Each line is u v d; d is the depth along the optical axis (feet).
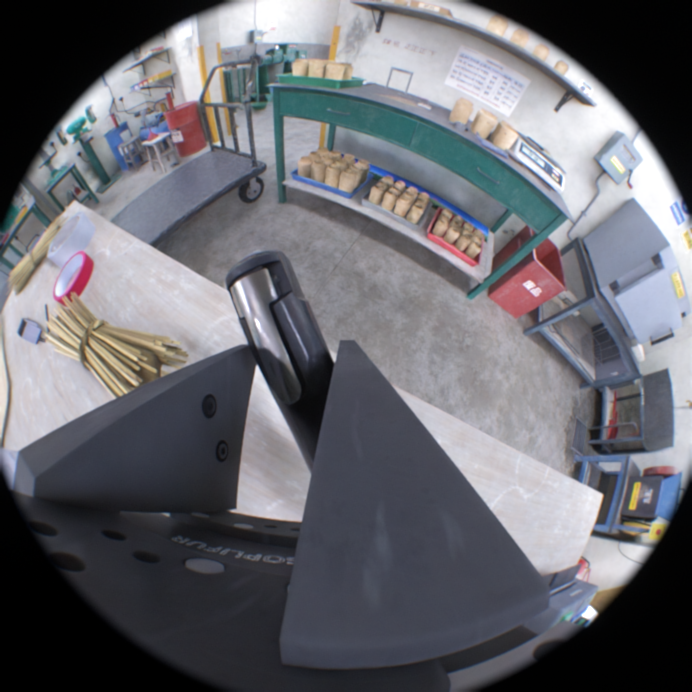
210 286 0.684
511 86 1.323
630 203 1.272
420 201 3.561
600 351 3.835
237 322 0.664
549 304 3.913
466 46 0.998
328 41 5.838
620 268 1.730
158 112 3.152
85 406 0.455
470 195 3.935
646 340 1.705
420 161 3.807
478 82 1.594
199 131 4.082
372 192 3.434
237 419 0.261
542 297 3.326
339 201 3.599
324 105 1.921
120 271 0.636
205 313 0.654
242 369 0.288
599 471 2.648
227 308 0.672
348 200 3.644
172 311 0.635
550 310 3.855
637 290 1.452
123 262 0.650
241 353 0.288
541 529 0.574
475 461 0.644
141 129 3.450
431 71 1.782
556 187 1.793
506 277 3.685
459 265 3.572
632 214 1.287
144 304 0.621
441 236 3.658
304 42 5.093
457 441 0.658
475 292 3.860
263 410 0.601
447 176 3.825
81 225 0.533
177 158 4.235
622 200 1.464
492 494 0.613
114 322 0.575
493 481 0.629
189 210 2.674
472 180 2.139
